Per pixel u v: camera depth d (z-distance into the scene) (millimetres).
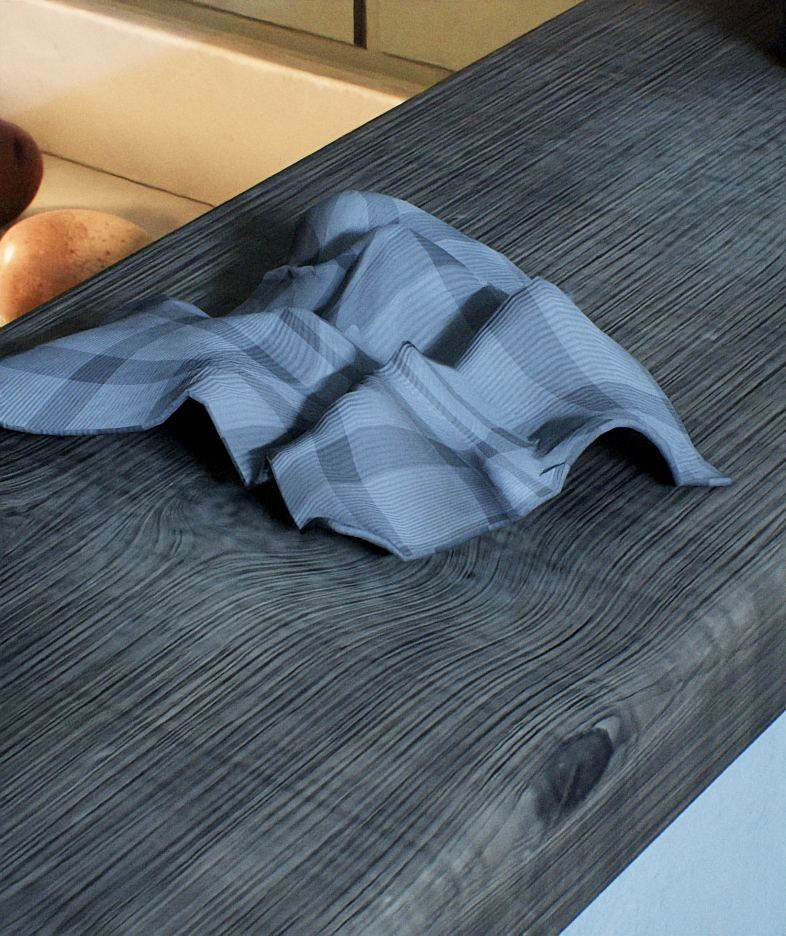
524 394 521
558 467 490
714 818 622
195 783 442
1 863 425
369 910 414
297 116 1353
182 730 454
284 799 438
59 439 540
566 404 519
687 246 610
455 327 546
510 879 440
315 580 494
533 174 645
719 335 573
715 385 554
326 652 474
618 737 459
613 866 472
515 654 472
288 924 411
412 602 487
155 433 541
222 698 462
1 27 1458
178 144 1413
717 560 497
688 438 529
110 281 600
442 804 436
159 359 524
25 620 484
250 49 1369
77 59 1433
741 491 518
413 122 673
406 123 673
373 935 411
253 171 1388
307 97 1344
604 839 465
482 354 525
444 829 430
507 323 530
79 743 452
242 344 520
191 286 597
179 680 467
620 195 634
